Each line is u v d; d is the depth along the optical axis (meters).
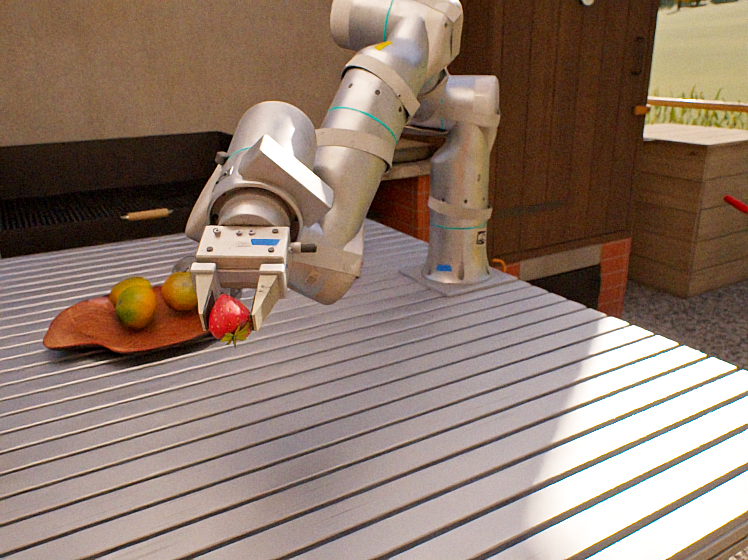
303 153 0.712
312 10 2.812
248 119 0.736
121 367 1.051
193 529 0.688
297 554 0.661
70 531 0.692
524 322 1.201
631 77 2.750
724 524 0.683
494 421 0.880
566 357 1.061
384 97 0.842
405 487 0.749
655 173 3.539
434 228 1.381
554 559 0.639
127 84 2.521
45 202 2.207
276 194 0.645
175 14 2.539
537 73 2.483
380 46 0.863
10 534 0.685
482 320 1.213
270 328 1.192
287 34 2.786
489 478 0.763
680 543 0.657
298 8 2.778
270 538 0.673
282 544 0.665
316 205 0.648
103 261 1.603
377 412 0.907
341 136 0.821
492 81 1.265
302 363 1.055
